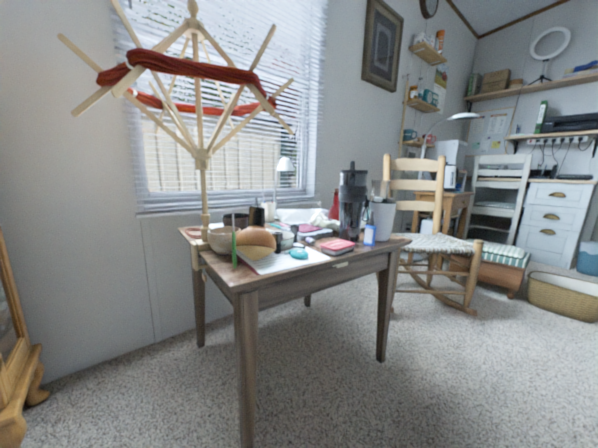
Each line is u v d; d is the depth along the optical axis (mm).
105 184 849
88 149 804
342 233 812
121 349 979
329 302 1420
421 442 687
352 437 697
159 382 861
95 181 831
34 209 750
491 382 896
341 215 805
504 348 1078
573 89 2201
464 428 732
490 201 2722
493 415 768
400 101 1931
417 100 1860
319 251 701
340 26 1394
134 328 996
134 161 887
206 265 706
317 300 1437
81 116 779
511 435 713
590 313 1248
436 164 1500
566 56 2208
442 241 1384
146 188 995
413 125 2132
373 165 1858
